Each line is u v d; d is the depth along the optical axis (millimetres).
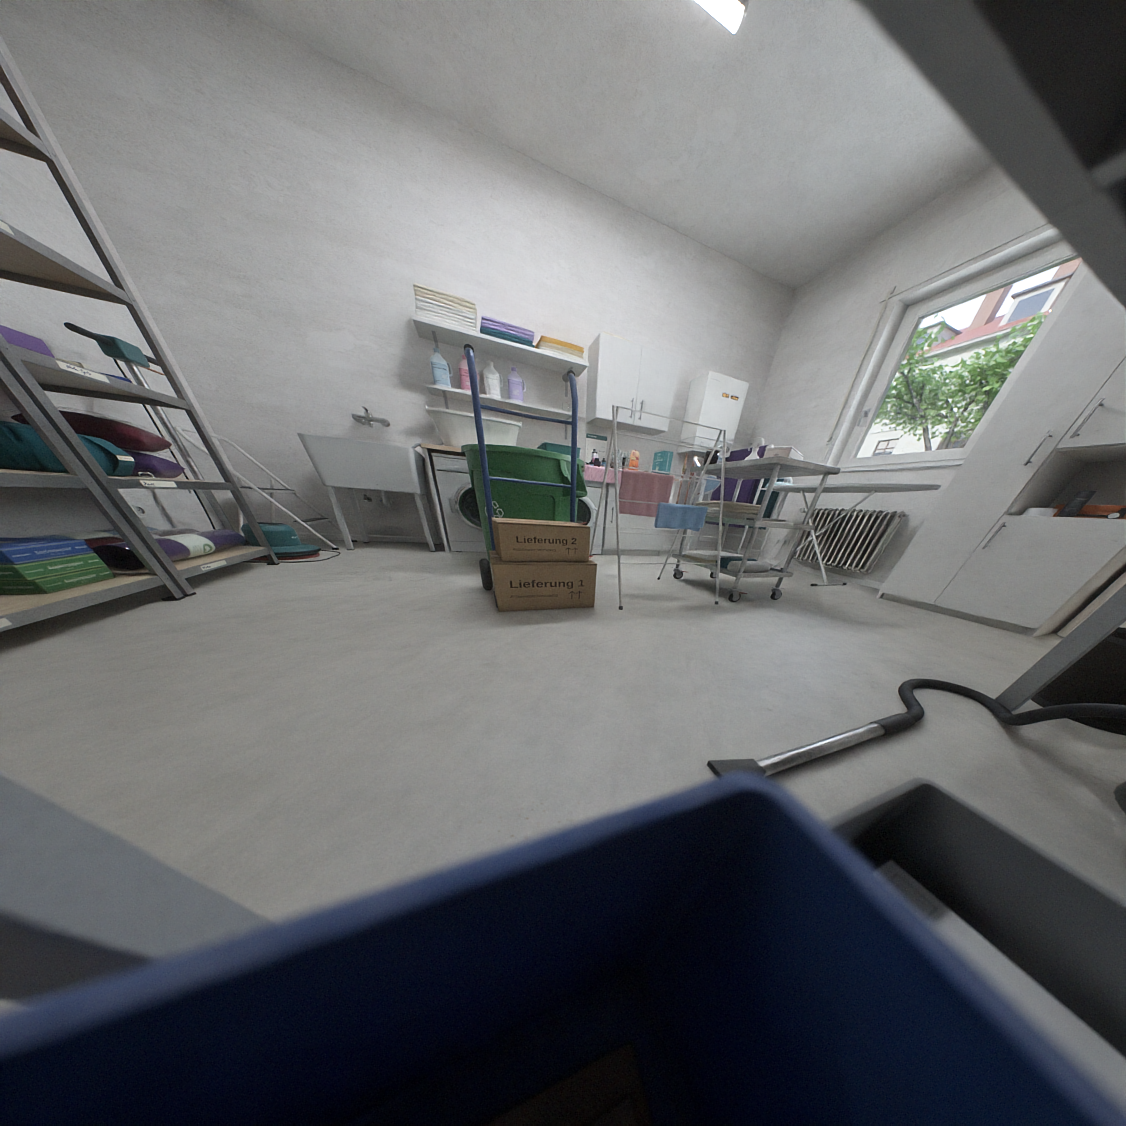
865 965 100
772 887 134
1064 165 133
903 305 2169
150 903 177
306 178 1653
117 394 1217
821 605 1806
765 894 138
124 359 1294
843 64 1384
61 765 479
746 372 2997
